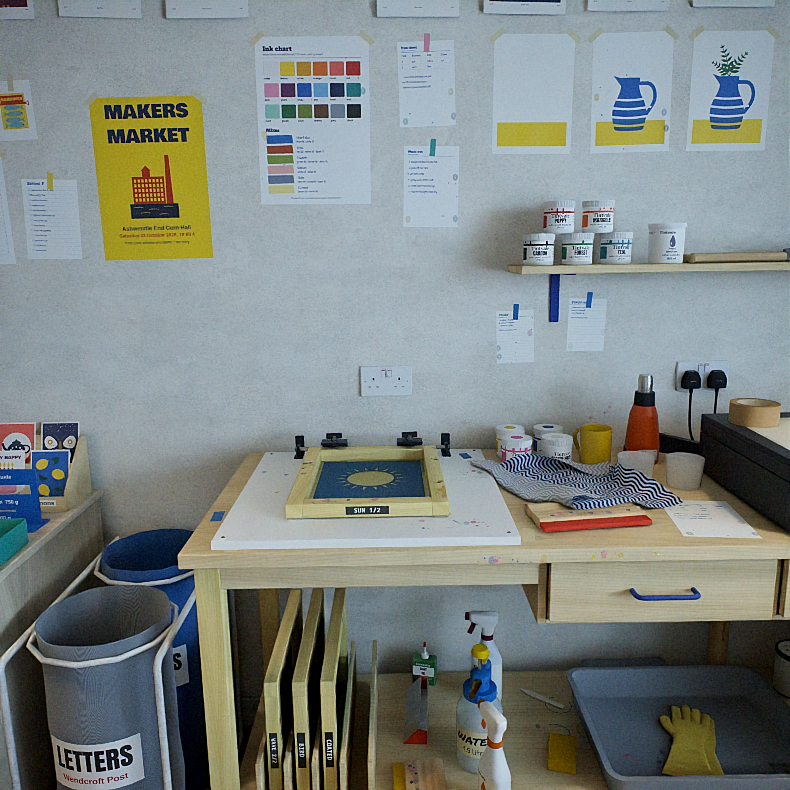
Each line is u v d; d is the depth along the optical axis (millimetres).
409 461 1847
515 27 1828
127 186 1901
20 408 2023
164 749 1452
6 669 1552
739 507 1546
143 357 1995
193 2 1800
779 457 1415
